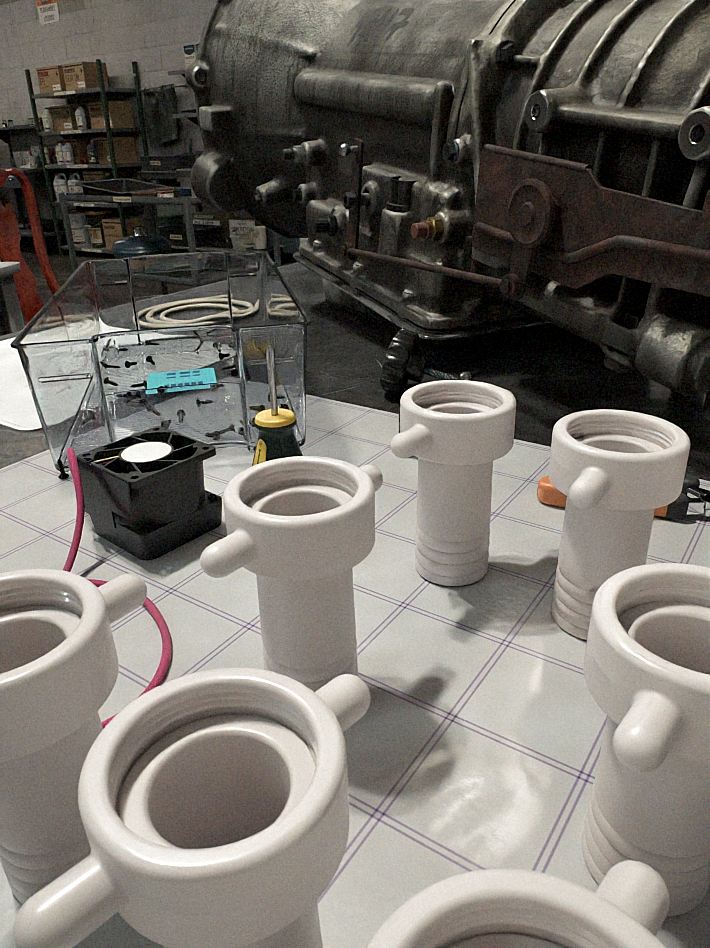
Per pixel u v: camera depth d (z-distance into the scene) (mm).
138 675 322
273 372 444
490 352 776
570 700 301
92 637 191
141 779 159
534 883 124
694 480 450
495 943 124
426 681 314
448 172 670
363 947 210
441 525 363
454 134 647
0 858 218
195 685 172
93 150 6936
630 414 325
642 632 207
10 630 215
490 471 359
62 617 214
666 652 215
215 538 430
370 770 270
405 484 489
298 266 1313
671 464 286
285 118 942
